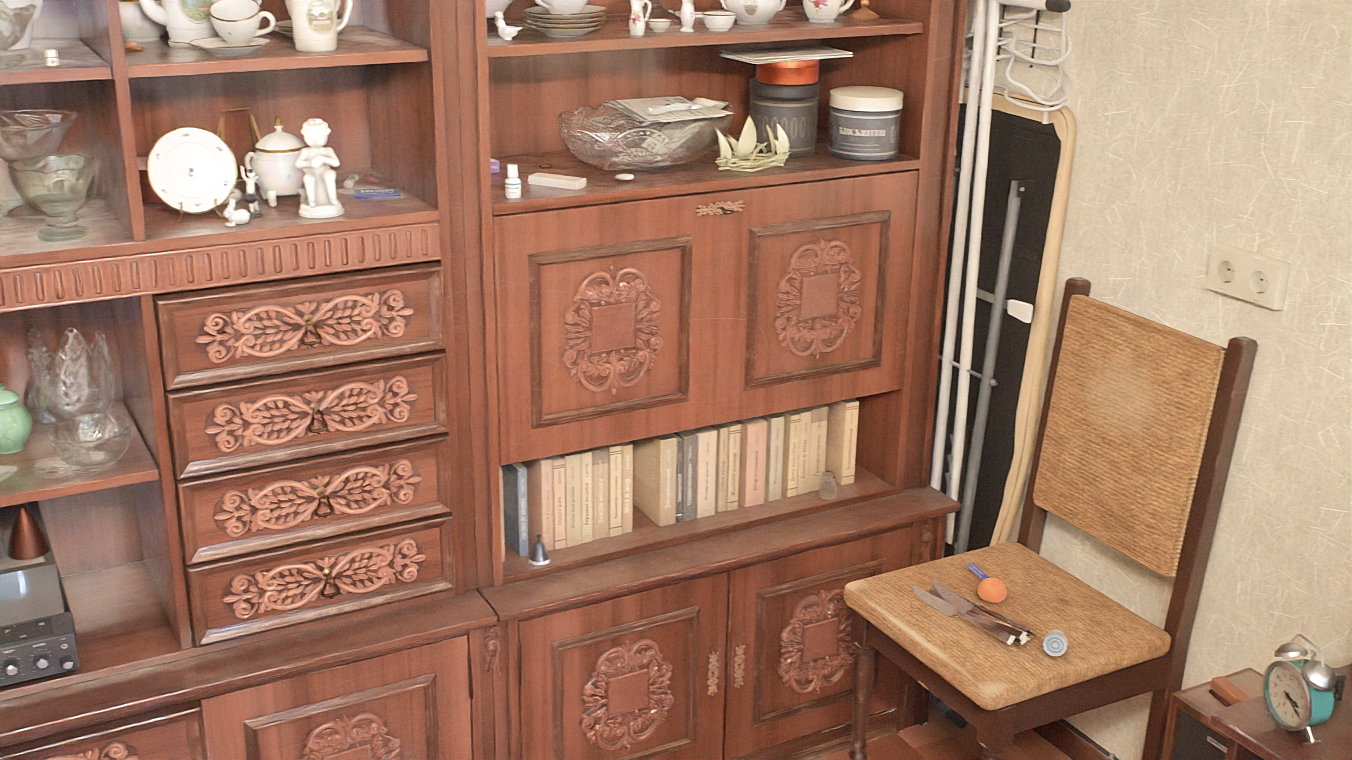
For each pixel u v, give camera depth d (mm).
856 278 2782
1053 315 2936
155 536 2452
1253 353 2487
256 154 2330
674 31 2526
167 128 2450
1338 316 2347
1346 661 2436
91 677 2314
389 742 2532
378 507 2456
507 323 2468
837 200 2714
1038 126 2848
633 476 2900
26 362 2460
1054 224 2840
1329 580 2441
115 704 2253
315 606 2457
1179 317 2643
